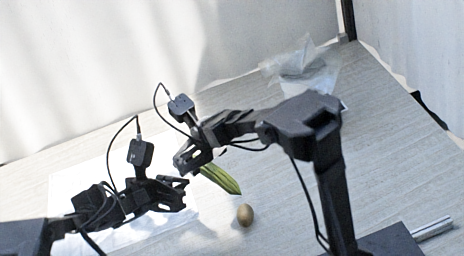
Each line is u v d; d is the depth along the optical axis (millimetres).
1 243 718
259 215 1333
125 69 1740
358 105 1566
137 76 1756
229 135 988
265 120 791
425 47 1373
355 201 1291
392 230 1163
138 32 1682
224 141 984
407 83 1574
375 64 1703
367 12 1722
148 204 1093
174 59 1761
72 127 1789
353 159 1402
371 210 1257
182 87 1819
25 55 1638
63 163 1703
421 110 1482
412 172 1315
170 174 1533
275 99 1688
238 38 1776
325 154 770
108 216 969
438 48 1320
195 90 1829
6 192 1659
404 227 1160
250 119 902
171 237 1347
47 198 1585
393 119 1482
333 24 1854
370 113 1526
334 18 1844
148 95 1797
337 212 832
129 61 1725
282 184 1396
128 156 1080
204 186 1462
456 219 1173
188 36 1741
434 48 1339
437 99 1418
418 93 3042
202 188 1458
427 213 1207
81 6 1610
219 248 1282
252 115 925
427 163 1325
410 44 1487
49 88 1704
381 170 1347
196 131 1102
